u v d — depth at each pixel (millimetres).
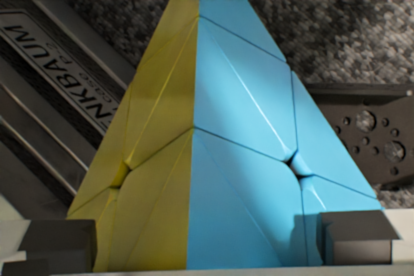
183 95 162
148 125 175
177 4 194
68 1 404
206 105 158
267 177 162
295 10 371
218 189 145
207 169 146
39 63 340
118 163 183
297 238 159
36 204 267
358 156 368
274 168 166
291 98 191
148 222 150
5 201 260
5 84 310
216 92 164
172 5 197
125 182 172
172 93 169
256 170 160
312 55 371
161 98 174
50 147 297
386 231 142
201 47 169
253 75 181
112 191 180
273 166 166
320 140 191
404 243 137
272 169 165
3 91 306
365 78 365
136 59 397
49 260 139
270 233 152
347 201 185
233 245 140
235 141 159
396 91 336
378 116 363
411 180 362
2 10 354
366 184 199
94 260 151
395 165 363
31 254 138
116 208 171
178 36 182
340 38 366
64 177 289
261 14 376
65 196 284
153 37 201
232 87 170
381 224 145
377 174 366
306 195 171
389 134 362
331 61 369
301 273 102
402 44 359
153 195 154
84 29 390
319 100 370
